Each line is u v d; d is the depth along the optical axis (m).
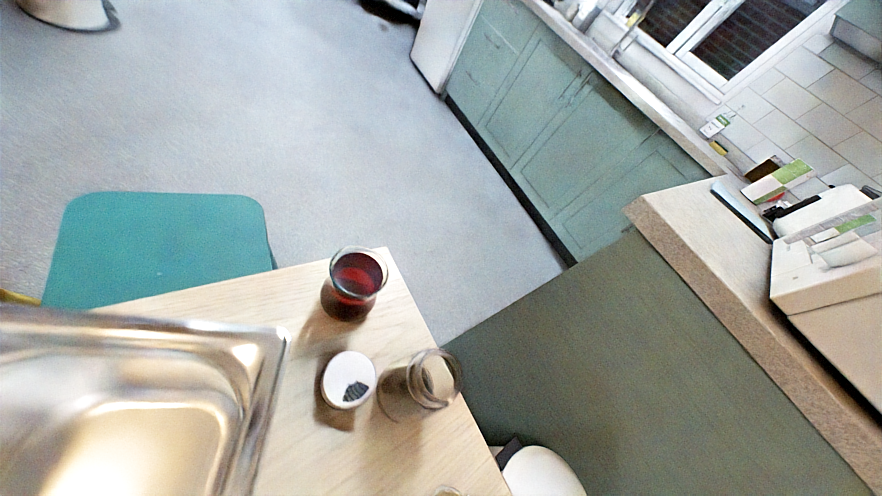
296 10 2.169
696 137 1.432
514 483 0.502
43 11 1.111
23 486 0.156
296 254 1.081
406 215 1.469
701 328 0.414
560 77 1.627
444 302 1.270
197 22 1.570
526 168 1.931
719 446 0.429
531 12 1.667
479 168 2.091
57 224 0.808
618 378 0.529
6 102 0.922
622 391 0.528
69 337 0.130
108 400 0.185
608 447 0.577
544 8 1.629
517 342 0.714
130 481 0.172
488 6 1.879
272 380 0.152
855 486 0.333
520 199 2.071
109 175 0.940
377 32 2.649
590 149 1.586
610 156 1.508
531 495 0.495
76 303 0.408
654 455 0.508
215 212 0.572
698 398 0.437
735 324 0.380
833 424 0.332
